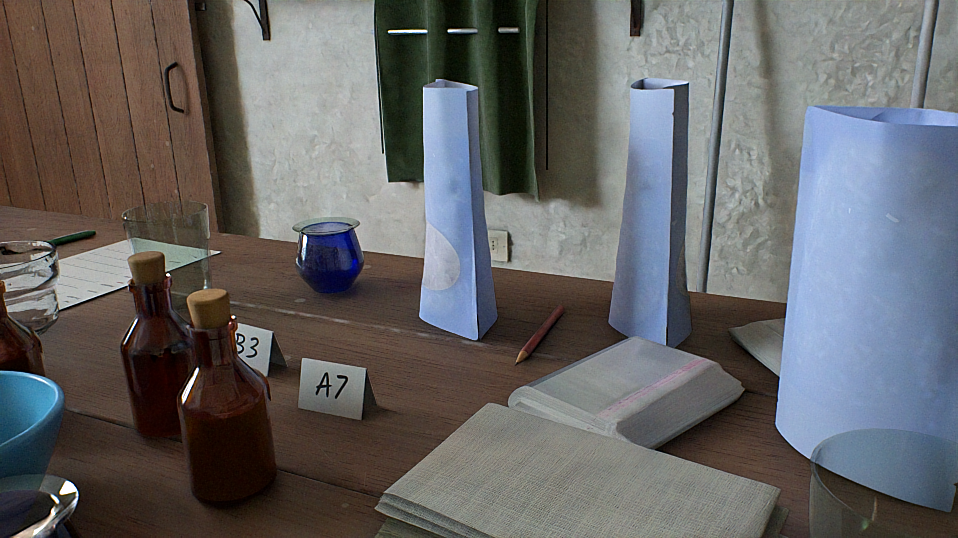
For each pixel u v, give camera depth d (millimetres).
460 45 1982
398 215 2270
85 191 2634
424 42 2035
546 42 1848
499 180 1991
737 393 518
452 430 499
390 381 568
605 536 347
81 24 2420
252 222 2526
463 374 576
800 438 457
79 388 570
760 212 1825
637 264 607
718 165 1732
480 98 1992
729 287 1909
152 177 2492
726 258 1891
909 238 376
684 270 615
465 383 562
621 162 1934
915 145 361
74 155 2604
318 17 2190
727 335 631
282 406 536
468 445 422
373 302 724
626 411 482
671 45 1801
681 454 466
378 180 2265
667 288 582
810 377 444
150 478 455
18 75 2602
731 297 713
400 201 2253
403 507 376
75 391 566
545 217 2068
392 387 559
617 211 1976
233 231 2574
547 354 605
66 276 820
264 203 2480
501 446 419
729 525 351
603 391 507
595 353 567
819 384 437
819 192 433
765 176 1796
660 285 594
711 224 1749
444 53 1968
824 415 437
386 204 2277
